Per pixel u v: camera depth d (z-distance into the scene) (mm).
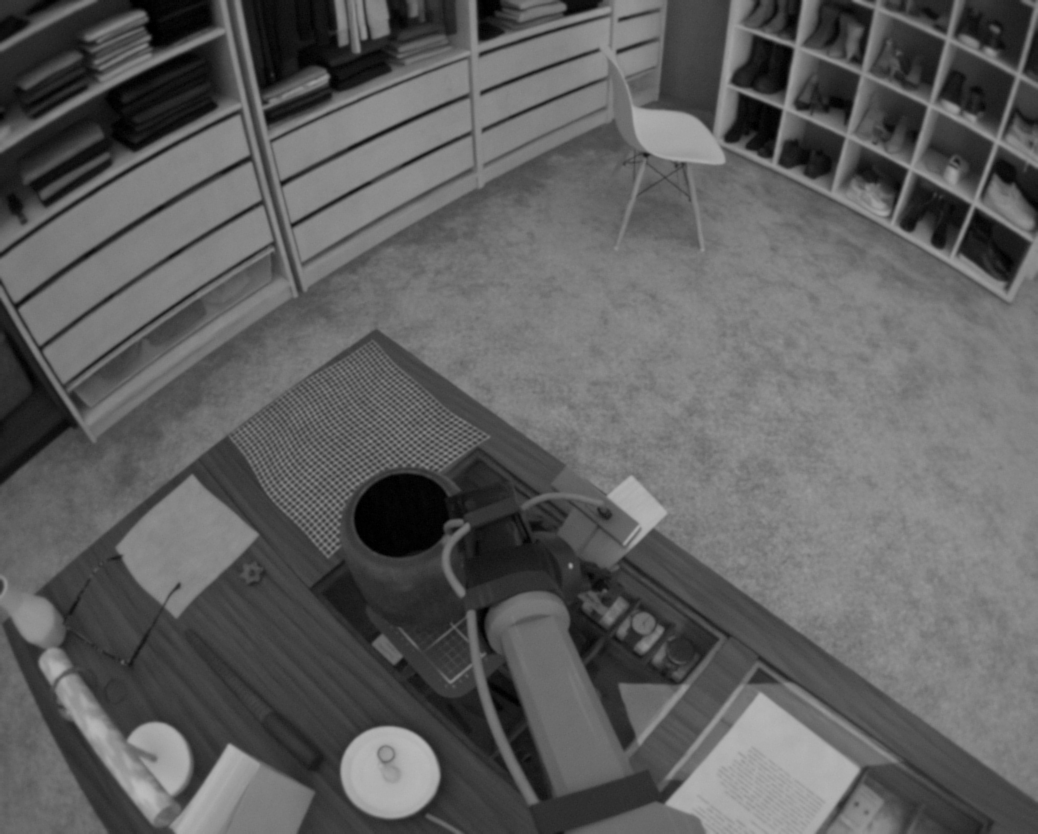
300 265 2467
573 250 2688
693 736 681
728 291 2527
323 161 2360
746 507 1912
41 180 1496
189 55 1724
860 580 1737
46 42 1567
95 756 638
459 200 2944
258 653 748
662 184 3032
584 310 2454
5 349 1956
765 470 1993
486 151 2909
